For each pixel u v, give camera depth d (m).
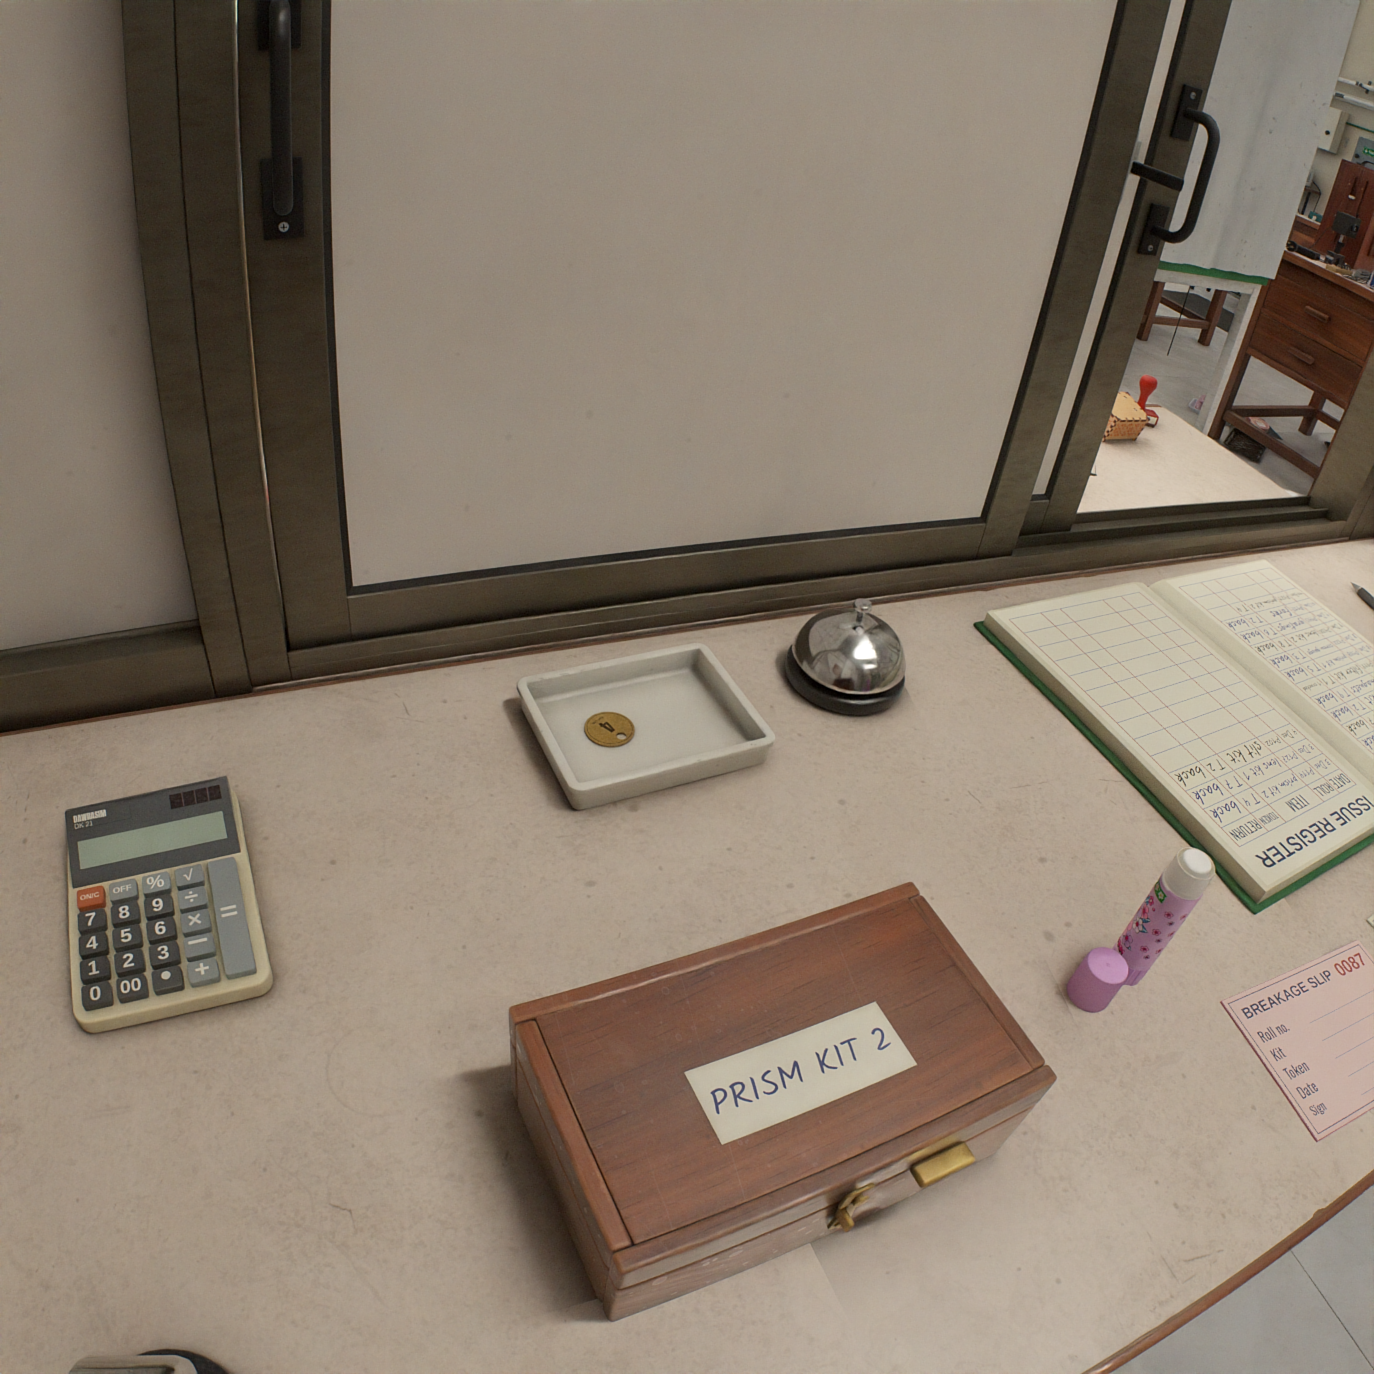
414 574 0.631
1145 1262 0.376
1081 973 0.487
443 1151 0.399
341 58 0.419
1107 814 0.614
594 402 0.601
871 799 0.605
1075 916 0.543
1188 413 3.995
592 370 0.586
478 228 0.505
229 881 0.479
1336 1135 0.428
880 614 0.768
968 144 0.570
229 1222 0.355
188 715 0.594
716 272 0.573
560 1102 0.351
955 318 0.655
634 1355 0.337
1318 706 0.718
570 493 0.637
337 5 0.401
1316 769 0.646
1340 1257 1.165
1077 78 0.561
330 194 0.462
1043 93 0.561
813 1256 0.377
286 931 0.479
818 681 0.660
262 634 0.601
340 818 0.545
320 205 0.459
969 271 0.634
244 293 0.468
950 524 0.779
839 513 0.732
